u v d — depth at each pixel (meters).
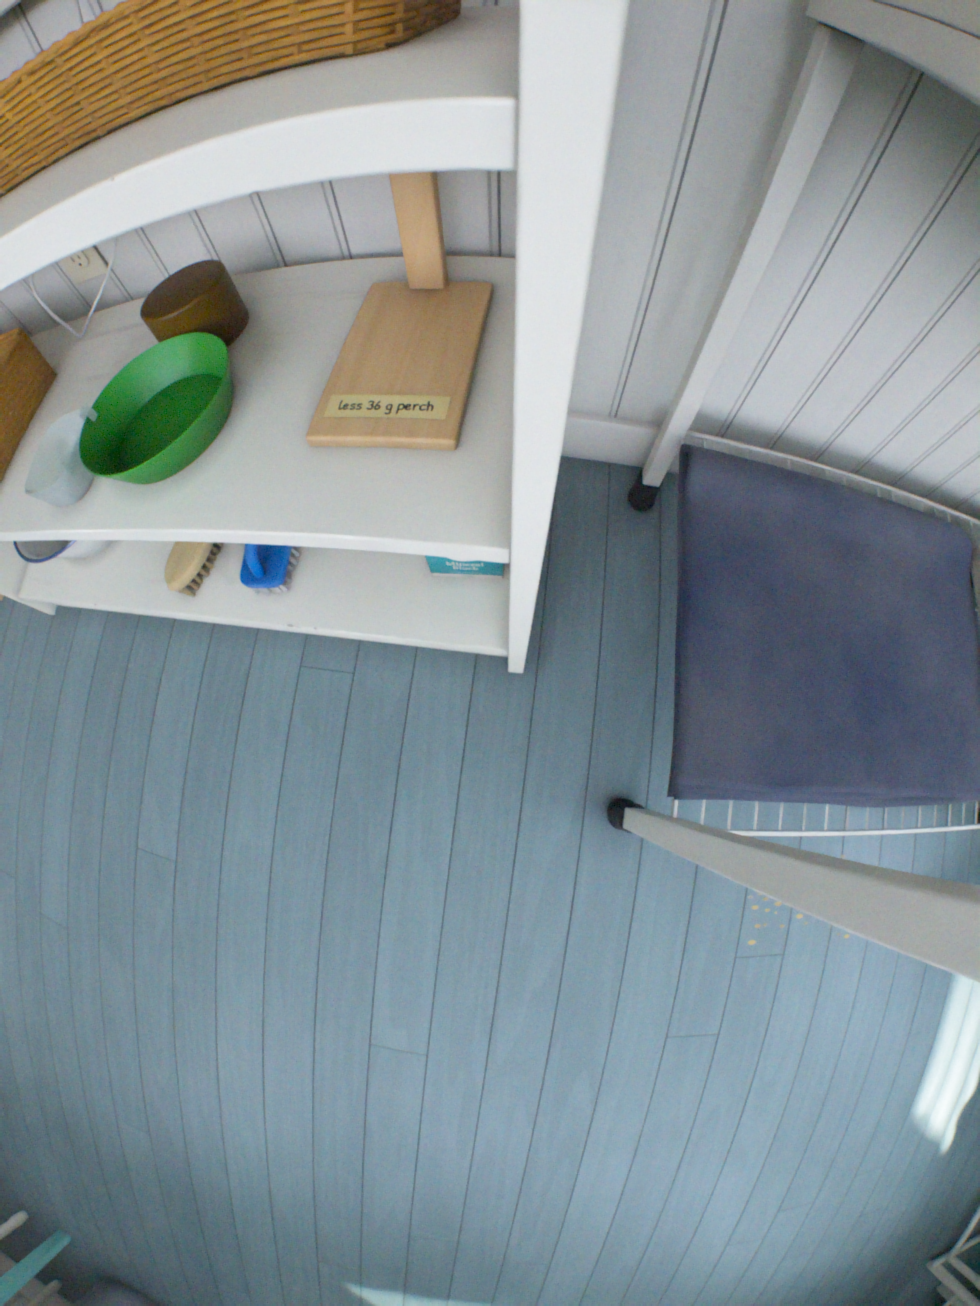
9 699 0.635
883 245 0.268
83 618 0.668
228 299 0.311
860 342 0.392
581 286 0.107
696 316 0.433
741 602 0.475
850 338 0.393
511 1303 0.377
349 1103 0.501
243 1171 0.452
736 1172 0.453
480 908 0.574
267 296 0.360
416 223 0.271
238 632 0.658
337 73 0.073
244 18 0.054
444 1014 0.539
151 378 0.319
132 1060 0.495
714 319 0.351
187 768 0.613
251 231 0.352
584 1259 0.412
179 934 0.556
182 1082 0.493
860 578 0.483
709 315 0.363
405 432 0.300
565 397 0.153
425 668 0.645
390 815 0.602
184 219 0.318
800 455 0.618
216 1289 0.340
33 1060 0.468
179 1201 0.415
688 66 0.172
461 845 0.593
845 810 0.592
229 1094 0.493
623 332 0.479
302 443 0.314
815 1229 0.390
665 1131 0.484
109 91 0.063
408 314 0.330
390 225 0.361
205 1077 0.499
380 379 0.312
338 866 0.586
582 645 0.650
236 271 0.403
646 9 0.132
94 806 0.596
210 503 0.305
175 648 0.654
